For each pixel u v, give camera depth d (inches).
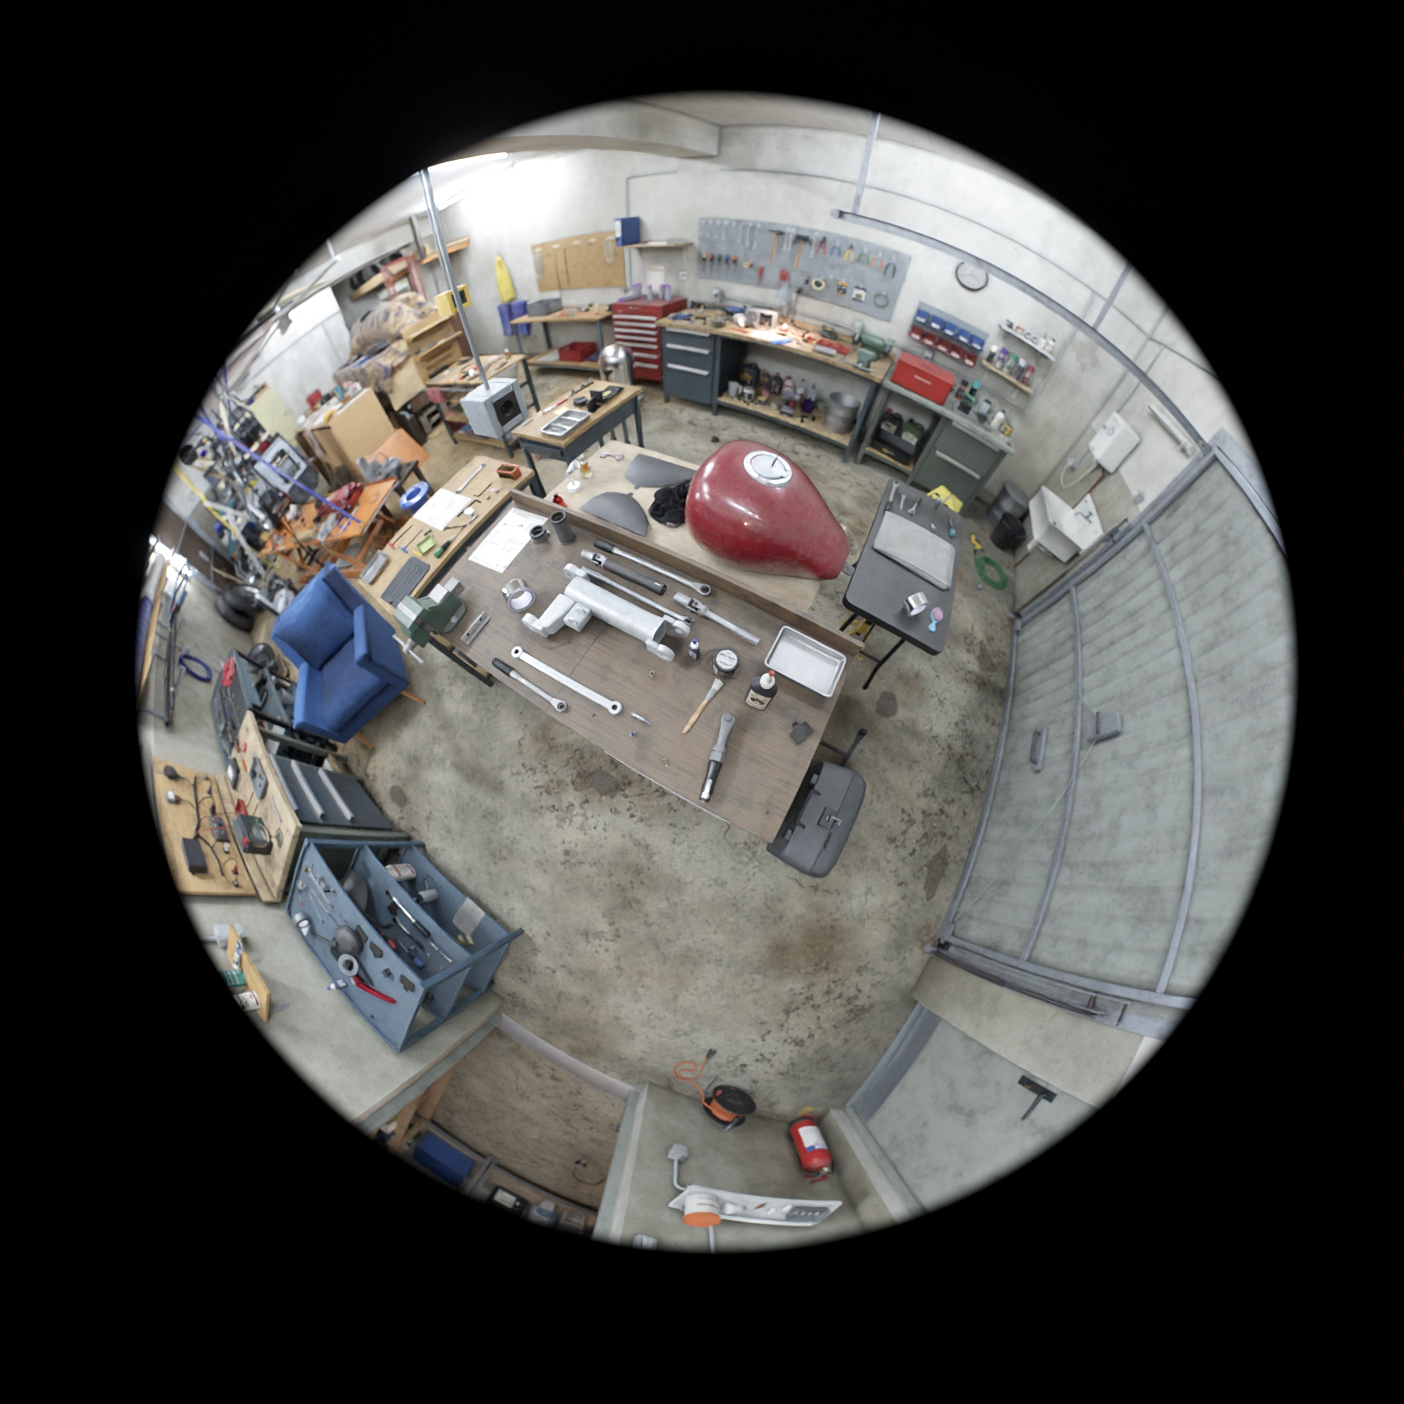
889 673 81.53
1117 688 42.62
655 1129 30.47
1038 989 27.79
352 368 72.76
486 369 79.45
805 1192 17.30
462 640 41.39
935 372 71.75
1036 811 52.98
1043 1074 15.04
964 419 76.71
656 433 112.23
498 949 50.50
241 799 27.15
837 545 47.48
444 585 45.43
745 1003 53.80
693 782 37.48
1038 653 73.30
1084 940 26.10
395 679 61.26
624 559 47.80
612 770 70.56
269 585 67.73
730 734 39.61
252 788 29.14
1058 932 31.79
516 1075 41.09
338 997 20.22
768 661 42.81
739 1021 52.09
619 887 62.01
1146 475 37.31
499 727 72.24
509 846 63.10
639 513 55.02
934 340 72.41
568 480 59.85
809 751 39.26
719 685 41.37
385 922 37.82
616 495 56.92
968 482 92.47
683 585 46.56
